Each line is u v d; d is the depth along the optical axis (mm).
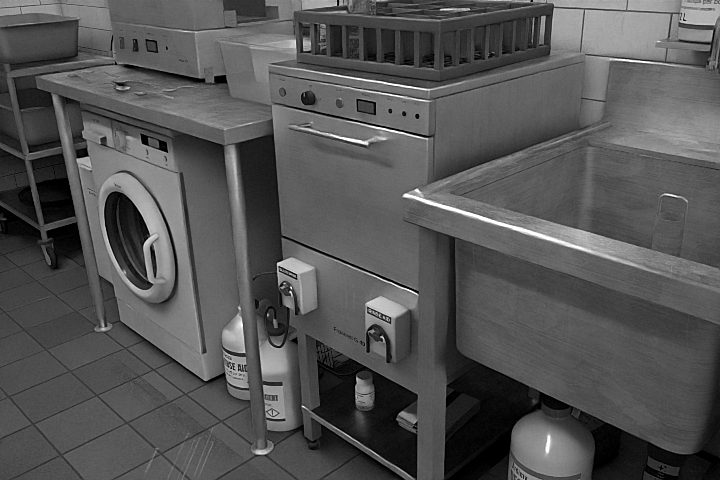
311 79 1475
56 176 3782
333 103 1447
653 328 1018
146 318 2471
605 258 951
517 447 1424
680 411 1032
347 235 1542
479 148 1408
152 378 2328
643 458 1680
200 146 2026
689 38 1333
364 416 1887
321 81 1455
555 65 1522
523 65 1458
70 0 3464
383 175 1403
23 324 2686
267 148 2196
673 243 1342
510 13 1421
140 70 2328
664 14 1477
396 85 1308
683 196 1409
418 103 1281
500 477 1633
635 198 1483
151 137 2030
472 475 1871
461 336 1314
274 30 2193
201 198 2075
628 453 1697
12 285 3000
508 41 1459
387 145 1370
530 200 1421
